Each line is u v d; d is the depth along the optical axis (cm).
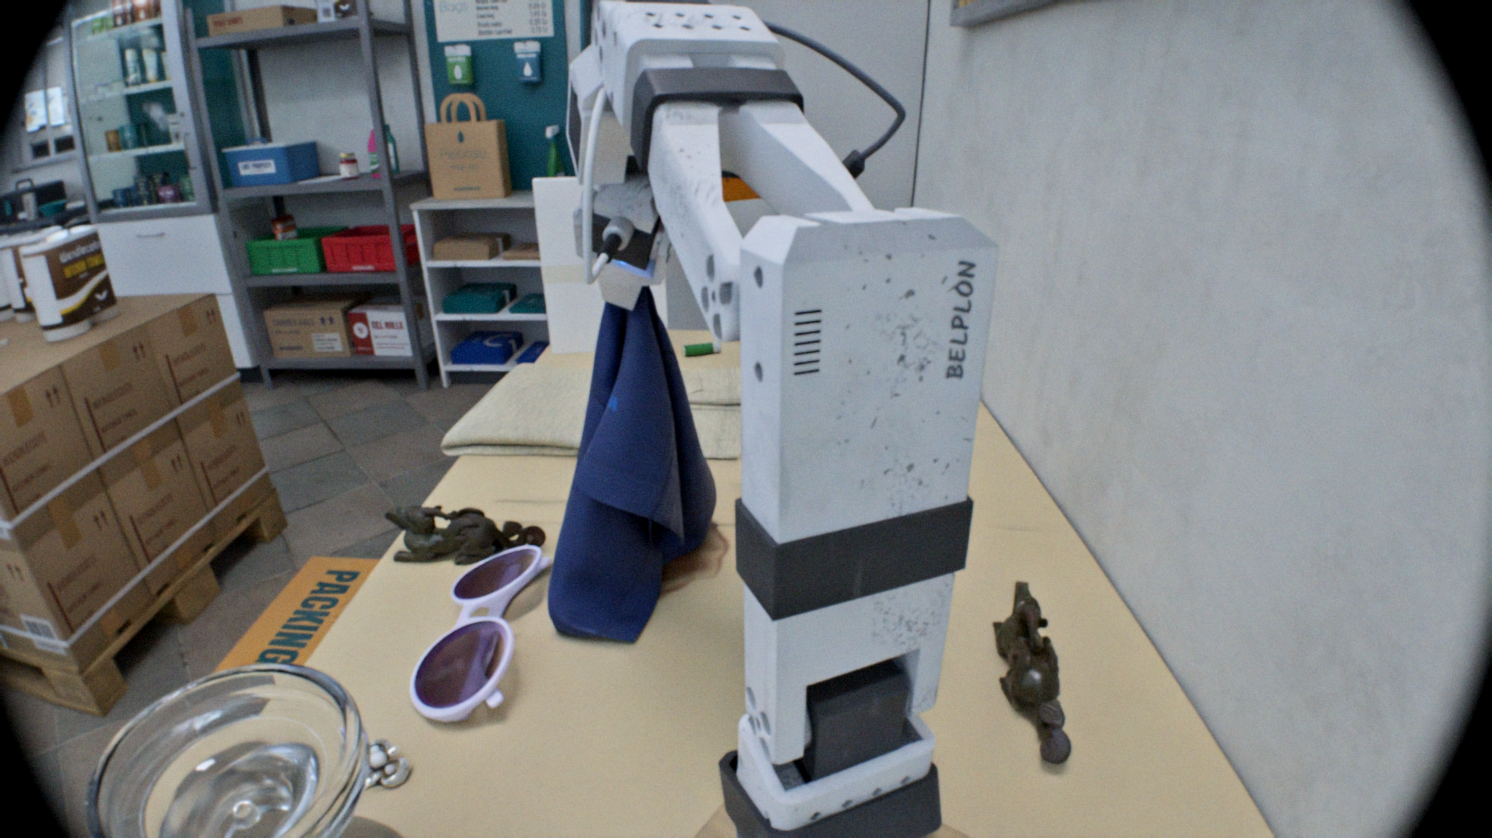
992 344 71.8
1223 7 33.3
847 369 14.2
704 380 77.5
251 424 187.1
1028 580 46.3
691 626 42.3
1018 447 64.5
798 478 14.8
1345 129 25.8
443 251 280.1
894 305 14.1
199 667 149.1
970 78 78.1
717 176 18.1
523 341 325.5
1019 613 38.4
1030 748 34.0
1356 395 26.0
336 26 236.5
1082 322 51.8
